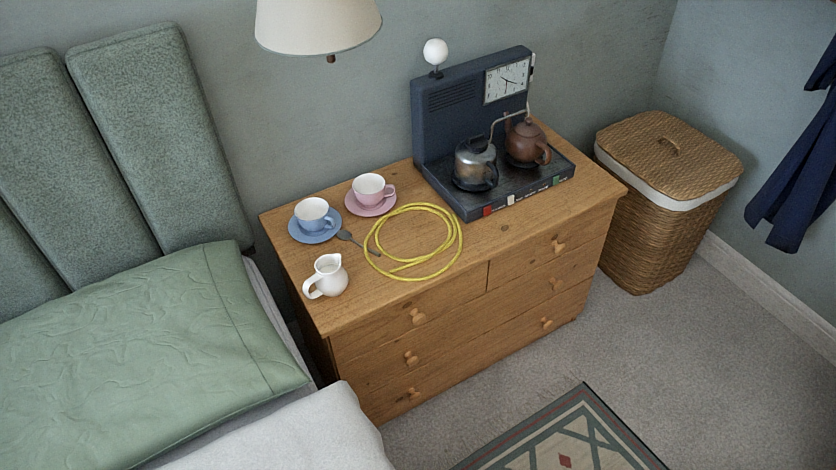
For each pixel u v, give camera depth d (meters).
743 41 1.617
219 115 1.215
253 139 1.298
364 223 1.380
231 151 1.288
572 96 1.799
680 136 1.771
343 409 0.979
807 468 1.506
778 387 1.689
